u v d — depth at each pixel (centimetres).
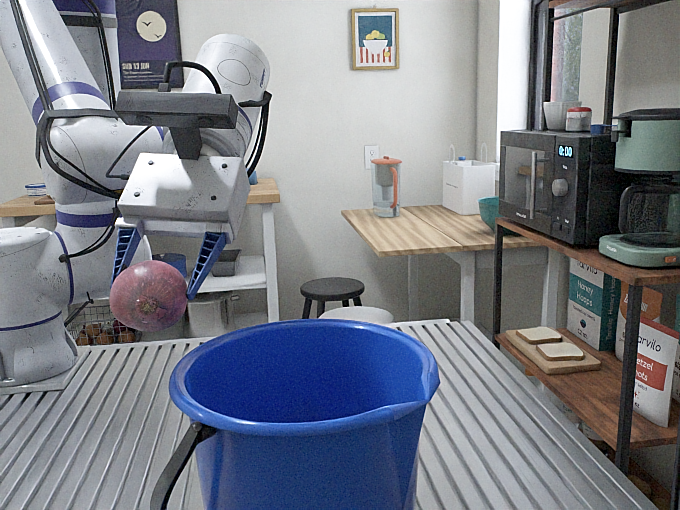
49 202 240.6
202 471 59.7
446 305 338.7
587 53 210.8
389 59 304.5
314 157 310.2
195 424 53.3
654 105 177.8
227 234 65.7
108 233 124.0
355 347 75.2
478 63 310.0
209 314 275.1
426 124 315.0
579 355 173.1
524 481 87.4
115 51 121.1
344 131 309.6
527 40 285.1
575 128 160.6
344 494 55.0
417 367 66.2
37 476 92.4
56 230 129.6
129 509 84.0
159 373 127.6
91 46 116.1
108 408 113.1
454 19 305.5
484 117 306.8
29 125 287.2
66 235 126.2
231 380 72.5
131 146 79.1
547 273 227.7
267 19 292.5
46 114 76.7
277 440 52.9
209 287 257.1
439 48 307.6
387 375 72.7
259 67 81.1
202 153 70.6
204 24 288.9
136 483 89.9
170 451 98.1
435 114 314.6
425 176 320.9
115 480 90.8
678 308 152.5
